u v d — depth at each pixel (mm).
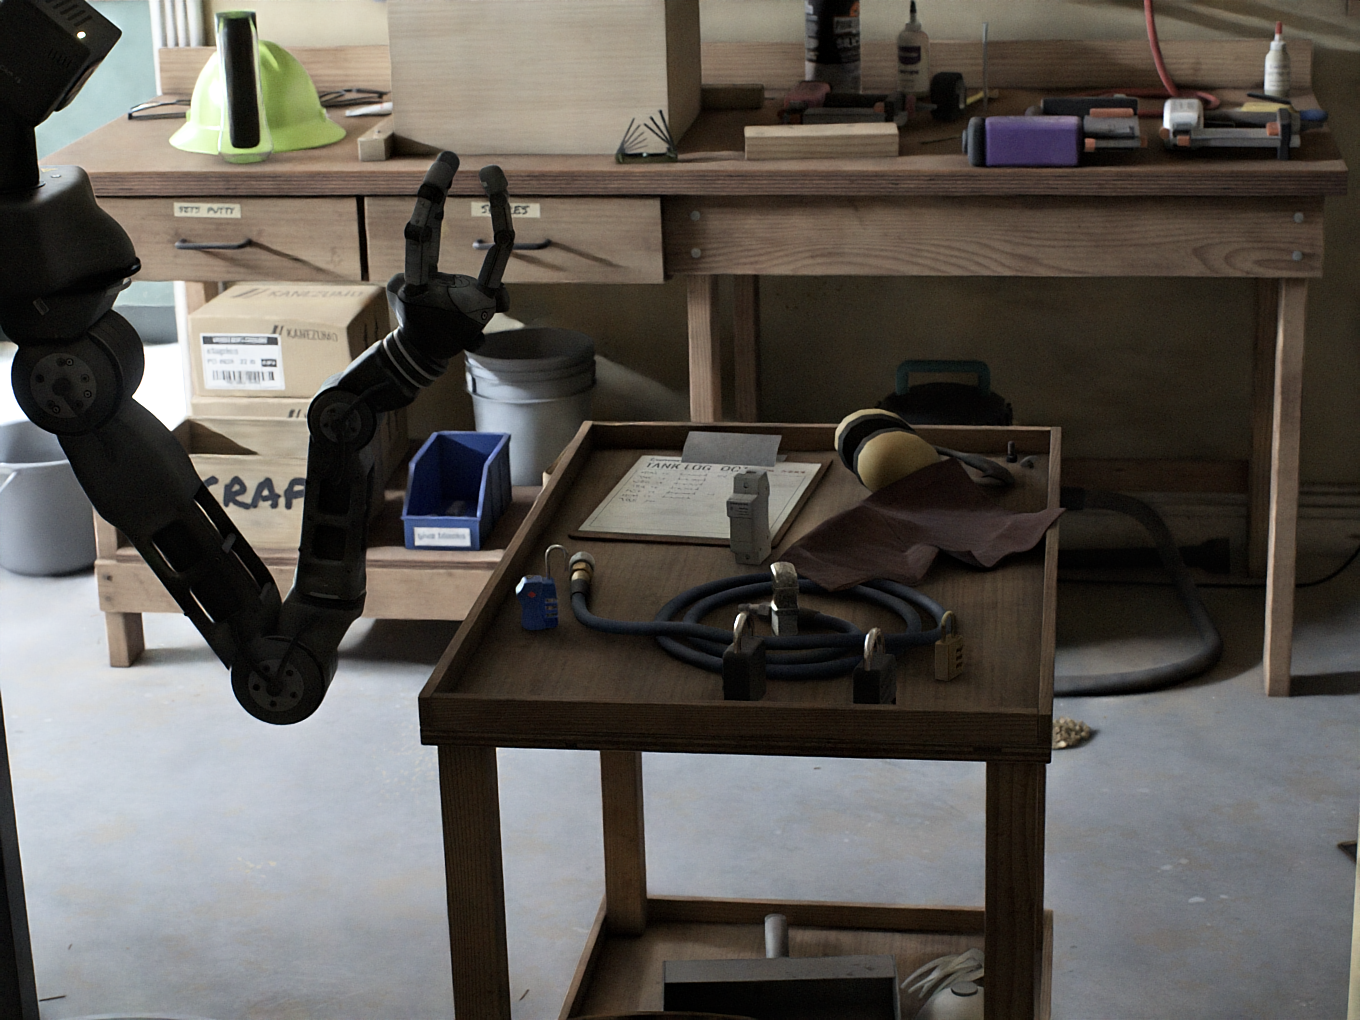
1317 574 4987
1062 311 5024
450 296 2442
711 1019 2150
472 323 2459
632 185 4274
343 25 5047
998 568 2796
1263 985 3526
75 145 4616
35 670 4721
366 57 5009
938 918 3367
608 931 3386
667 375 5171
